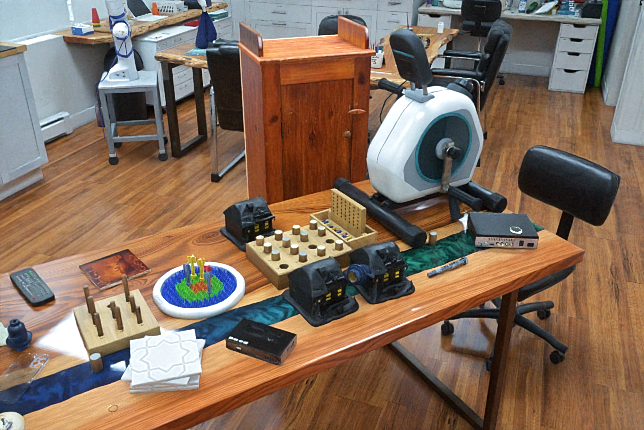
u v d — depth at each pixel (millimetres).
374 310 1568
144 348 1357
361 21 4670
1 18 4216
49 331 1476
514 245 1850
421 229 1825
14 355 1397
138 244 1851
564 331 2691
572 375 2440
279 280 1624
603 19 5999
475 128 1970
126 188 3957
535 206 3798
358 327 1505
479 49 6145
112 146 4224
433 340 2624
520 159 4491
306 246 1749
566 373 2450
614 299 2914
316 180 2385
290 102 2191
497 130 5058
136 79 4188
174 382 1279
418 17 6270
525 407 2282
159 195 3870
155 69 5102
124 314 1485
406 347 2581
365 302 1599
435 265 1766
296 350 1425
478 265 1769
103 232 3434
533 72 6667
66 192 3892
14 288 1635
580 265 3184
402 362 2496
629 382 2409
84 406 1260
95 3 5068
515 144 4769
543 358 2529
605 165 4409
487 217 1935
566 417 2240
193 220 3575
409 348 2575
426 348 2577
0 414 1166
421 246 1846
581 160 2370
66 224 3512
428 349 2571
